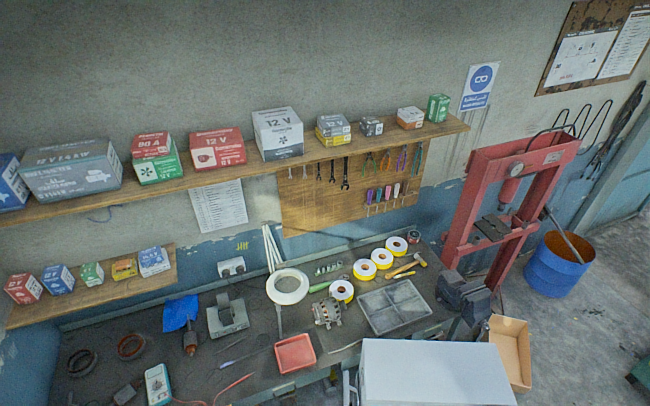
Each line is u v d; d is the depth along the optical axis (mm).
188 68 1292
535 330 2804
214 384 1628
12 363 1429
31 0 1026
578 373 2543
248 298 1992
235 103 1437
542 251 2942
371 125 1550
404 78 1662
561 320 2874
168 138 1304
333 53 1459
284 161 1423
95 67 1185
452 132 1632
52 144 1282
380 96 1675
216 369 1681
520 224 2371
